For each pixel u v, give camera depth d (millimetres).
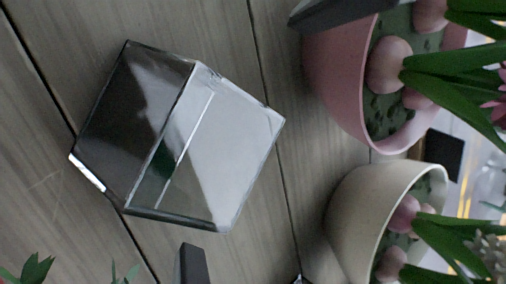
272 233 393
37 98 203
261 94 317
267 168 354
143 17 228
